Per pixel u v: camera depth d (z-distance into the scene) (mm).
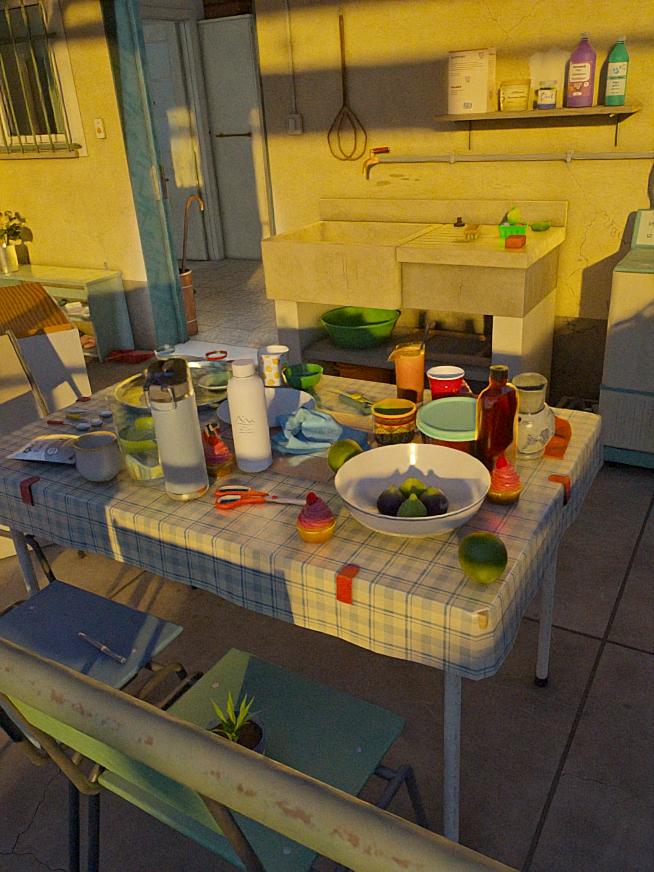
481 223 3246
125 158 4140
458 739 1218
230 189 6867
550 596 1760
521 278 2763
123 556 1381
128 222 4321
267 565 1190
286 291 3267
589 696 1842
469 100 2946
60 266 4769
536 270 2878
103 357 4505
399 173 3369
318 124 3473
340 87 3346
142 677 2006
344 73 3294
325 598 1151
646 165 2855
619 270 2563
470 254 2774
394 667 1979
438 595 1060
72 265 4709
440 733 1768
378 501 1245
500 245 2813
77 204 4471
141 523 1319
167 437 1297
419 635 1082
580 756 1682
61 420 1752
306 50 3357
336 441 1531
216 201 6945
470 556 1053
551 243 2930
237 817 1087
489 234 3029
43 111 4236
